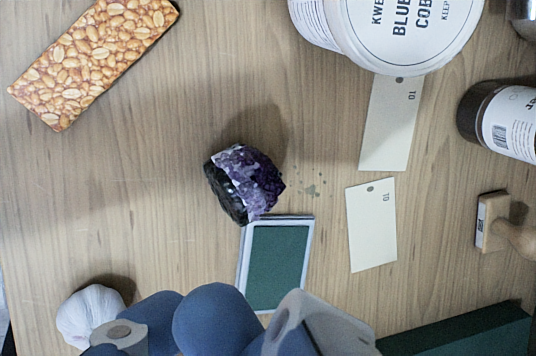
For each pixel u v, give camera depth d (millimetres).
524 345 524
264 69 374
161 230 386
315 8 309
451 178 467
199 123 370
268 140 393
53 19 318
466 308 526
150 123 358
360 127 417
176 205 384
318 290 454
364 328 99
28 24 314
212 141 378
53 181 348
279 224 409
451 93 438
